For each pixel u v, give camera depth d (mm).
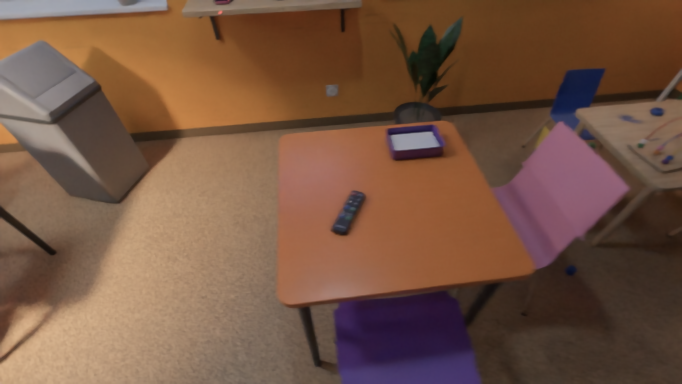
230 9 1612
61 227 1906
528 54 2304
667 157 1408
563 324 1503
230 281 1665
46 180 2167
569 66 2418
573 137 1133
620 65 2467
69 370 1396
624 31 2265
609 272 1676
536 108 2664
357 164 1154
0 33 1807
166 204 2015
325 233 958
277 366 1397
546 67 2400
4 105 1539
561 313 1537
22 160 2303
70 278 1685
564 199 1171
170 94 2192
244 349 1445
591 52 2355
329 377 1367
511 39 2205
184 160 2285
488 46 2222
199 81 2151
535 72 2420
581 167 1108
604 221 1893
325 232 960
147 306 1581
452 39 1836
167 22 1870
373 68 2236
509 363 1396
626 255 1741
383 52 2161
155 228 1894
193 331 1499
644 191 1454
